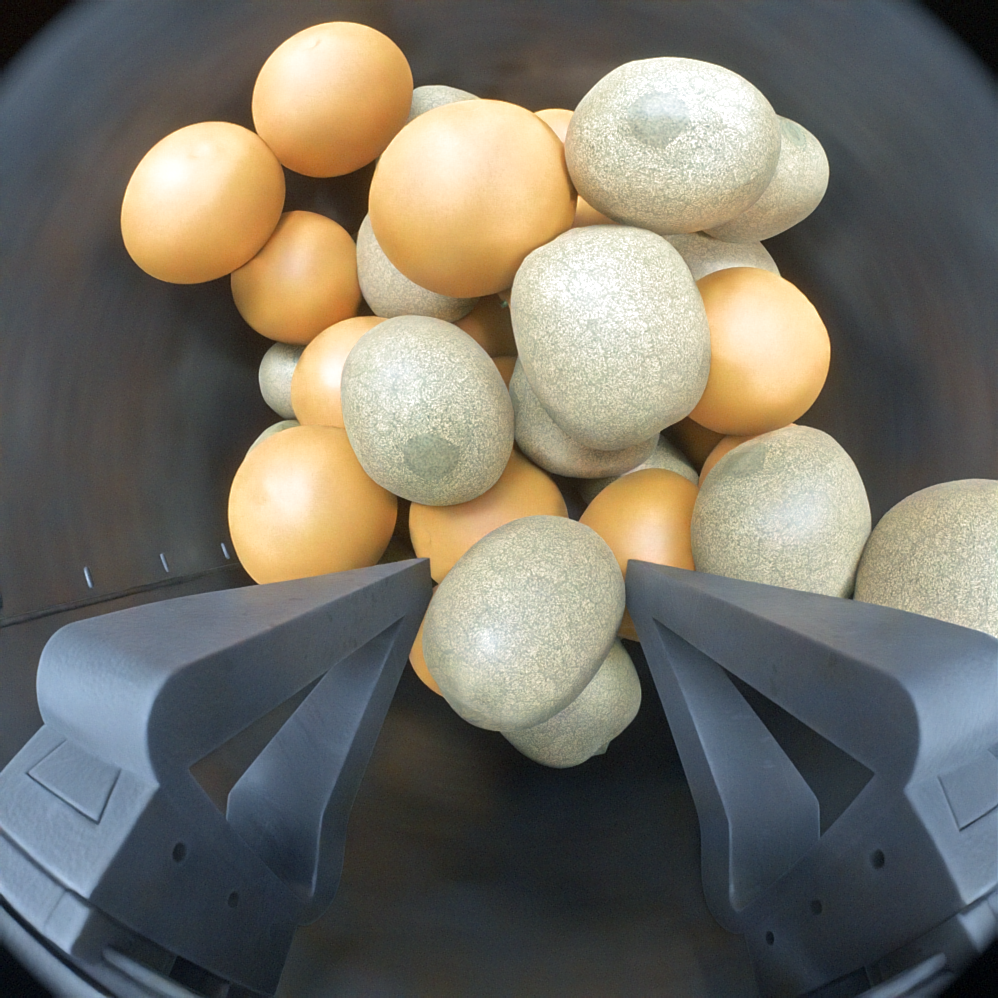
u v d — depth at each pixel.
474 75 0.110
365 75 0.072
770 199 0.083
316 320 0.126
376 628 0.070
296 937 0.054
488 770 0.127
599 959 0.056
